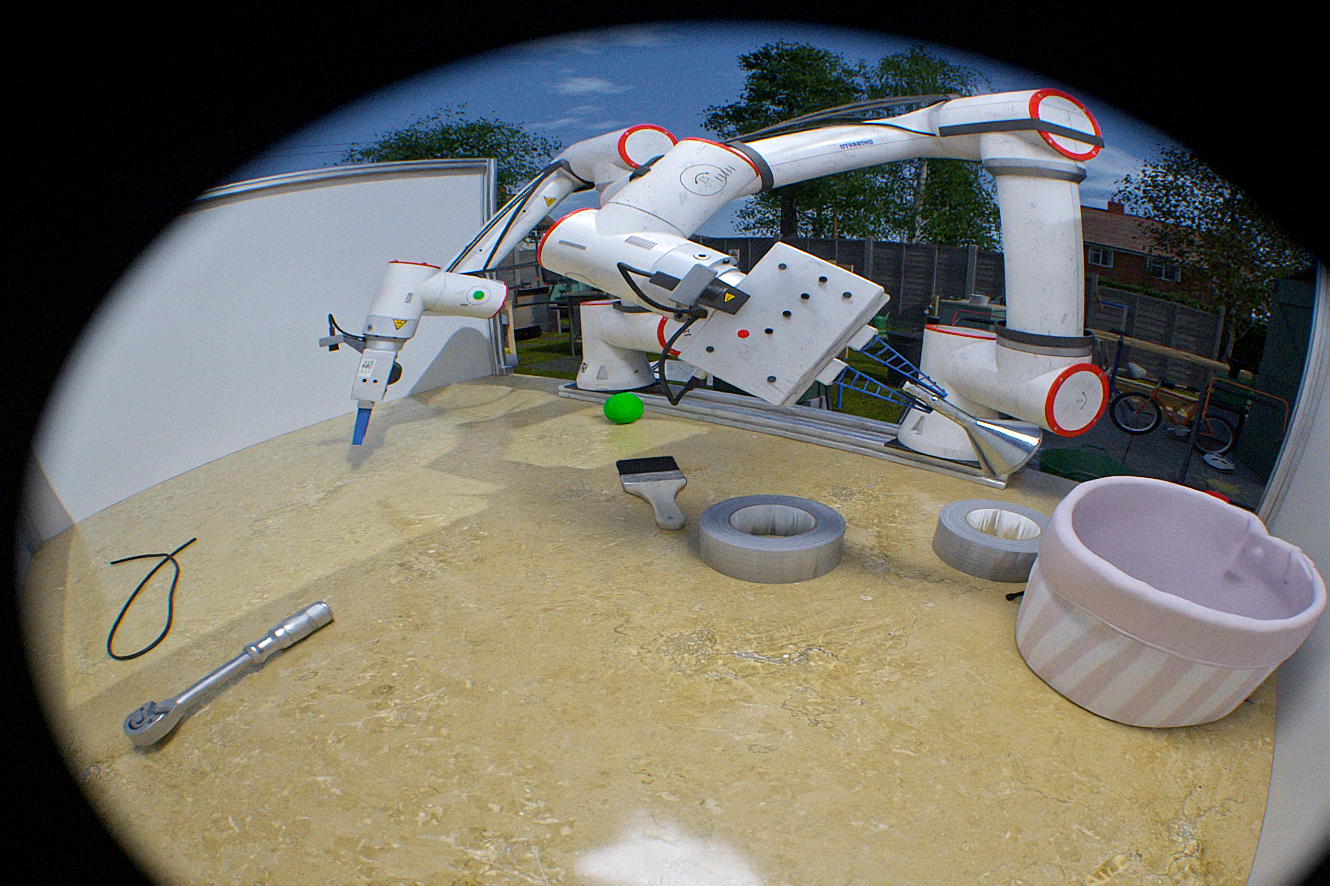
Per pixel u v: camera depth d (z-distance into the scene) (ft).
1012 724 1.301
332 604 1.714
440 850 0.962
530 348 21.281
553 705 1.373
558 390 4.112
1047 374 1.922
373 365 2.235
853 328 1.345
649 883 0.937
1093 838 0.963
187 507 2.476
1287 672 1.270
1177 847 0.889
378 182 2.902
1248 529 1.377
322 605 1.585
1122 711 1.236
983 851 0.976
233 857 0.816
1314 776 0.783
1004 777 1.153
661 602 1.766
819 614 1.717
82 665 1.268
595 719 1.337
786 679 1.472
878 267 26.610
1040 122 1.117
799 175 1.589
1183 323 19.784
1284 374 8.998
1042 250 1.598
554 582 1.854
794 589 1.831
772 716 1.356
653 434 3.134
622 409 3.181
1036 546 1.815
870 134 1.491
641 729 1.313
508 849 0.986
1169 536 1.649
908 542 2.099
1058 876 0.889
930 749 1.247
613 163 2.276
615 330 3.272
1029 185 1.414
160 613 1.600
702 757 1.240
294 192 2.460
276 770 1.081
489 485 2.547
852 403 13.277
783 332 1.345
